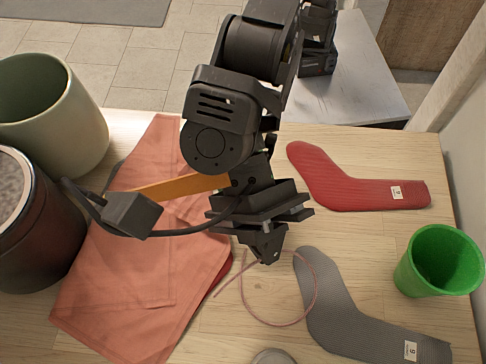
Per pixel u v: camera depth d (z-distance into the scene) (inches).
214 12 86.50
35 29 83.98
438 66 75.01
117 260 20.52
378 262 20.48
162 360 18.06
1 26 84.59
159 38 82.13
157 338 18.47
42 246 17.29
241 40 13.43
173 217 21.62
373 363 17.84
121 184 22.48
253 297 19.58
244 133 11.68
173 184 13.34
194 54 79.48
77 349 18.38
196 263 20.23
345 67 38.05
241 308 19.30
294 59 13.58
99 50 80.34
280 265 20.43
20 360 18.15
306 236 21.27
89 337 18.61
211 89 11.57
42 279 18.88
